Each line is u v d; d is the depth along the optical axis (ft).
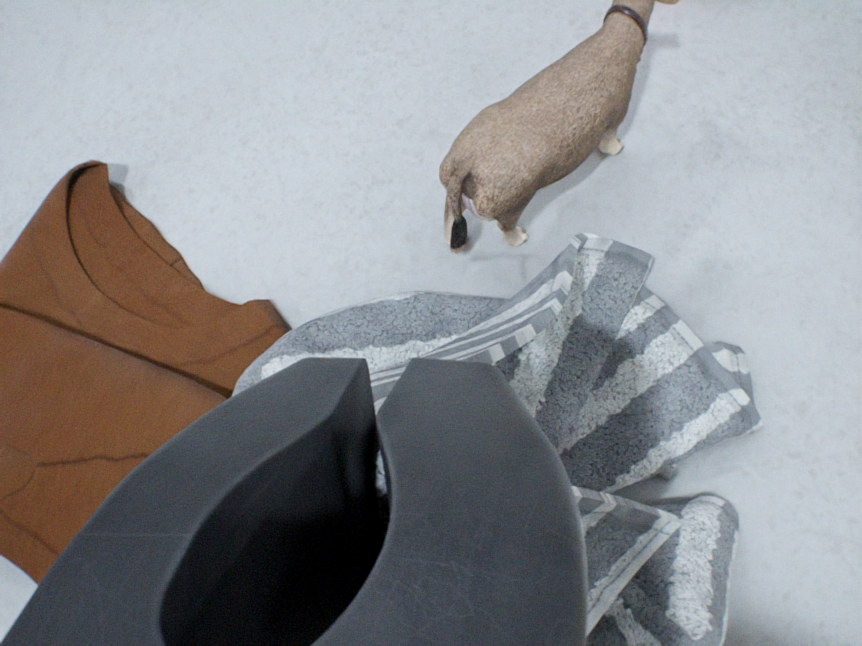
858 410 1.024
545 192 1.212
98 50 1.456
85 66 1.443
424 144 1.273
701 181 1.190
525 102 0.990
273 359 0.964
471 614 0.260
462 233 1.087
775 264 1.122
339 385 0.425
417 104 1.307
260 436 0.369
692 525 0.927
